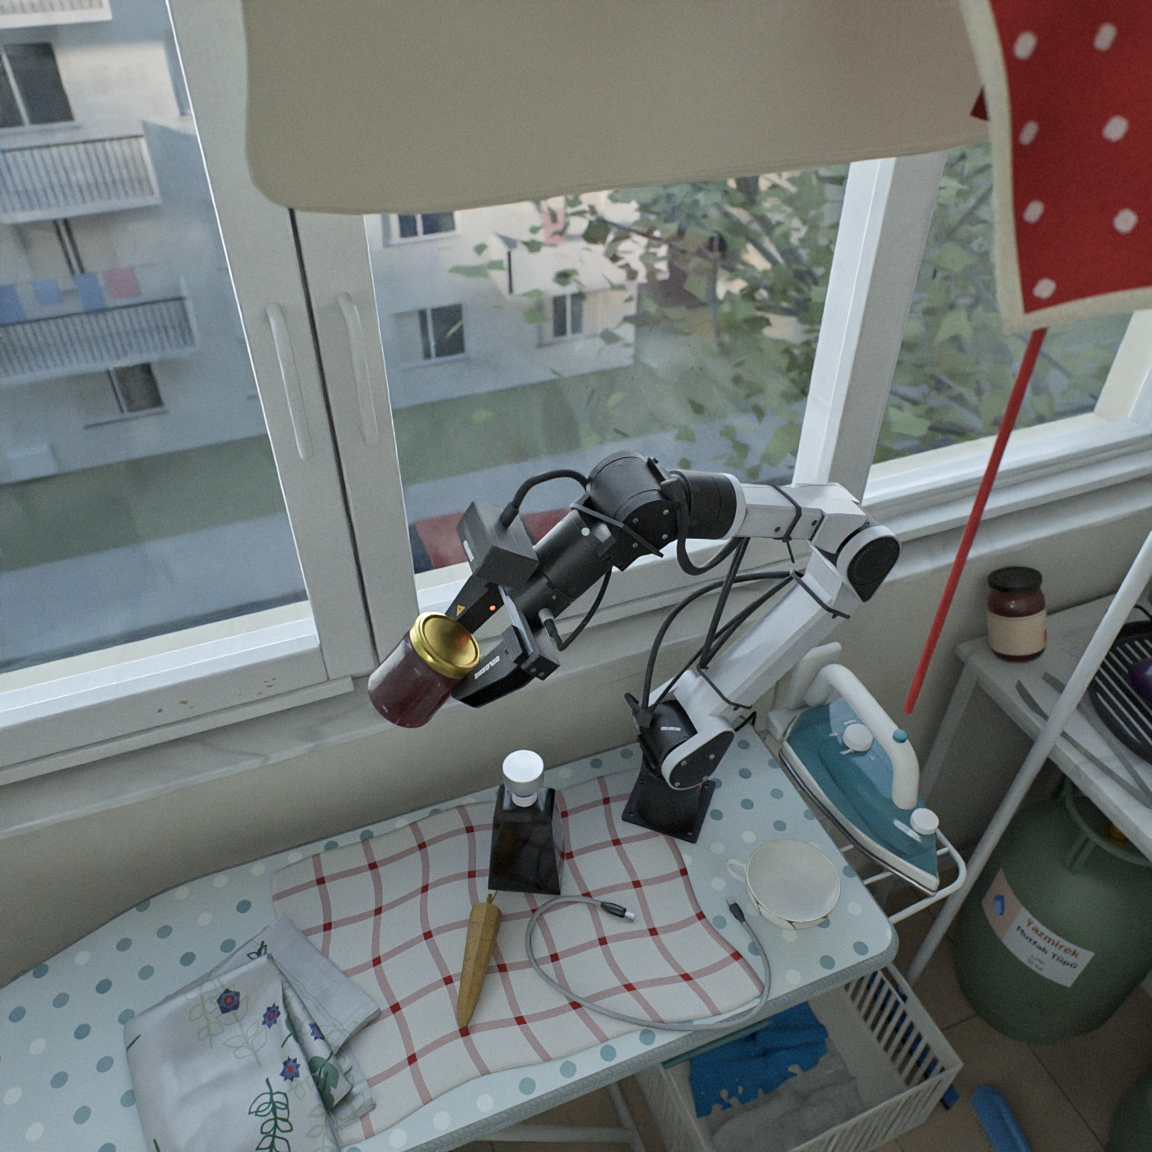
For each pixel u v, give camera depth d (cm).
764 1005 89.9
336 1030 87.1
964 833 191.2
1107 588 151.0
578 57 43.9
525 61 43.0
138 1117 81.7
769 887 98.5
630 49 44.7
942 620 52.4
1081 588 147.8
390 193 44.6
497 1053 86.2
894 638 136.0
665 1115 161.9
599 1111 162.7
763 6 45.0
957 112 53.1
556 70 43.8
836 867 101.5
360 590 93.7
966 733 163.6
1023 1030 169.1
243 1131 79.3
